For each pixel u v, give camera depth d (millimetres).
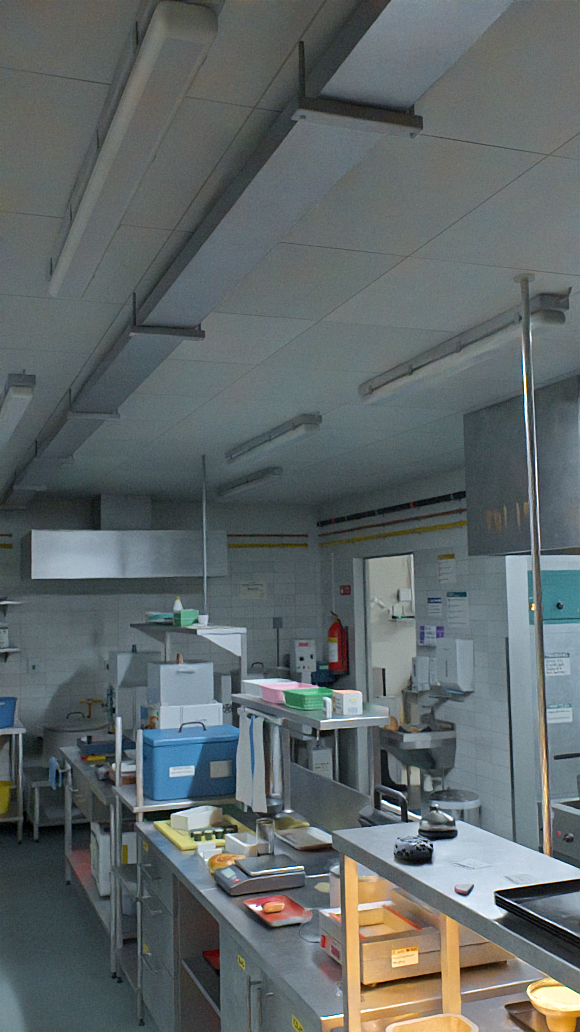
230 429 4961
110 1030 4096
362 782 8202
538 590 2570
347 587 8445
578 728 6536
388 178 2010
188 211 2159
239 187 1855
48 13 1420
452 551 6771
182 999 3579
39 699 8085
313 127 1583
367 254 2456
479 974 2408
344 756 8469
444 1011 2182
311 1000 2274
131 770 4925
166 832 3885
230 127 1777
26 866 6672
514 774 6034
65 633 8203
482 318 3050
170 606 8531
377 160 1925
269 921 2769
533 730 6108
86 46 1507
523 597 6166
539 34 1500
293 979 2401
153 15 1332
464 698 6599
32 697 8068
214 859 3363
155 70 1420
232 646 4985
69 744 7544
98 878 5334
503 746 6148
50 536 7345
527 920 1474
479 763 6412
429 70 1418
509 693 6087
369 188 2057
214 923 3644
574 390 3872
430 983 2358
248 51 1531
